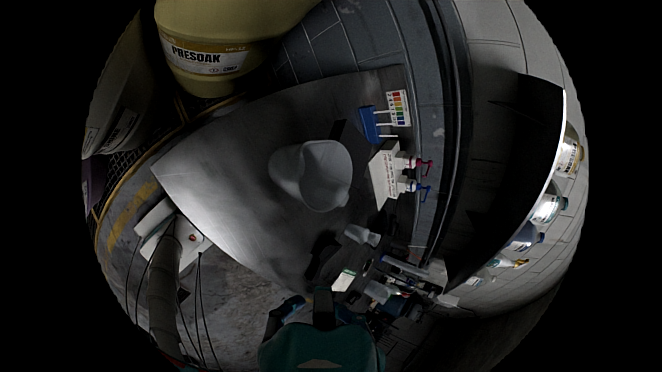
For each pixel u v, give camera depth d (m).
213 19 0.129
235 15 0.149
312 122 0.277
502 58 0.147
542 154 0.095
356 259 0.505
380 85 0.458
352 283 0.530
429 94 0.387
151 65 0.161
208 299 0.664
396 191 0.556
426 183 0.602
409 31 0.289
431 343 1.678
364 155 0.362
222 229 0.175
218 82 0.440
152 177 0.447
